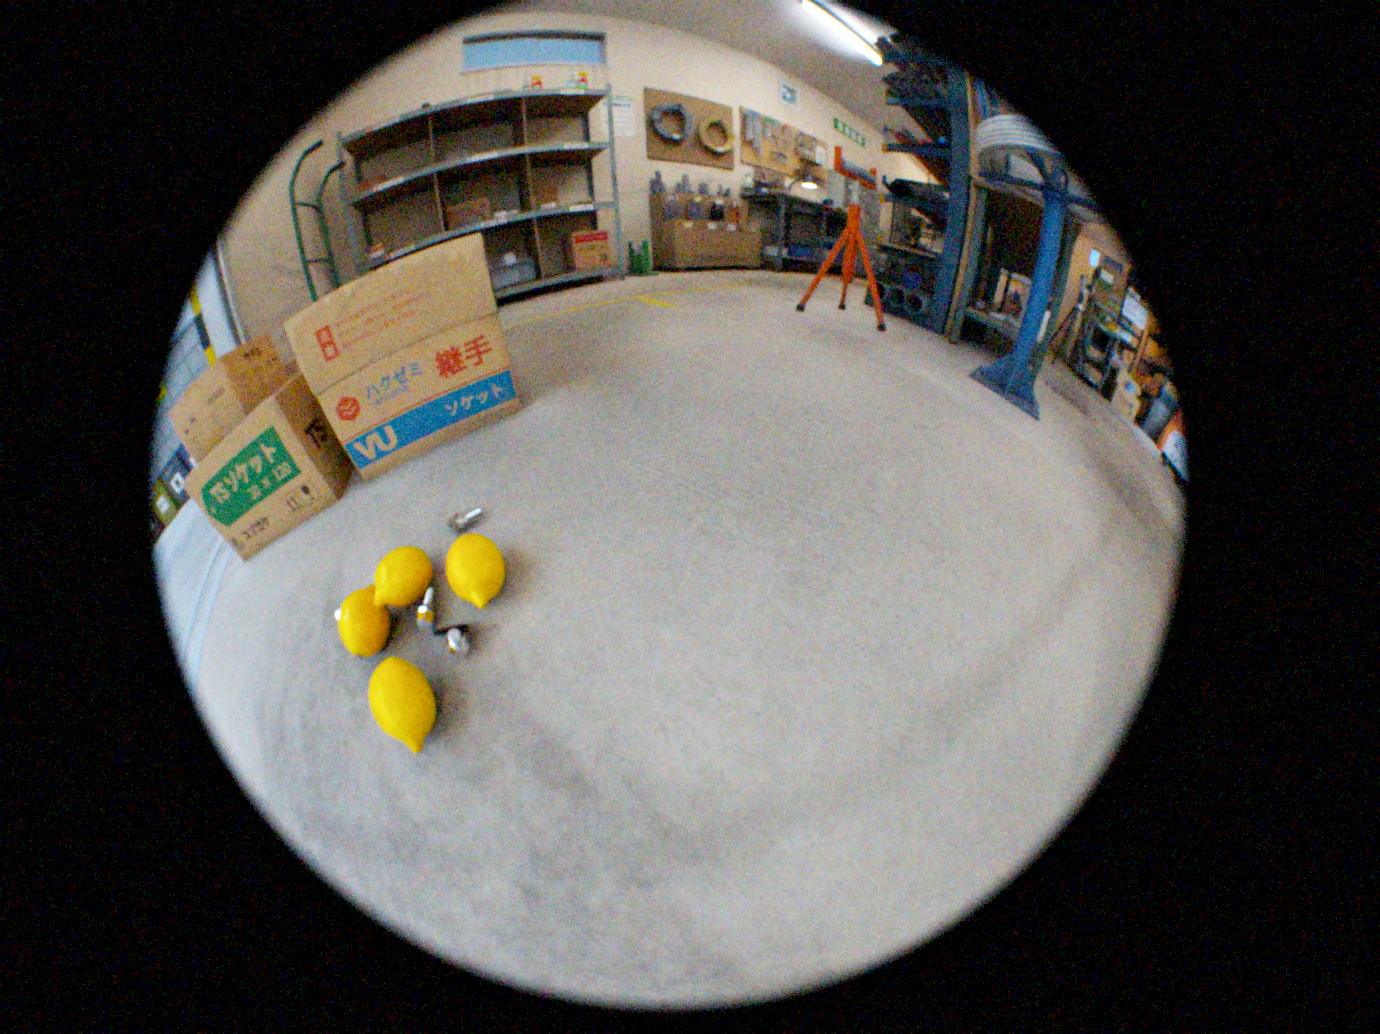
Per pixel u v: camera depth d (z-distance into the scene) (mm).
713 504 371
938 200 793
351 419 369
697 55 1061
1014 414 578
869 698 200
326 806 85
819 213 2727
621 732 200
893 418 514
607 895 101
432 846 104
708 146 1832
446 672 225
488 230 1636
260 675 150
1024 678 162
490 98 719
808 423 496
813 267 3442
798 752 179
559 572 310
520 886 97
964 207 705
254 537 288
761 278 2102
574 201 1816
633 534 343
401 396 410
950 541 305
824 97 1635
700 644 253
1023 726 128
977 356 998
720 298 1330
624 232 2193
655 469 421
